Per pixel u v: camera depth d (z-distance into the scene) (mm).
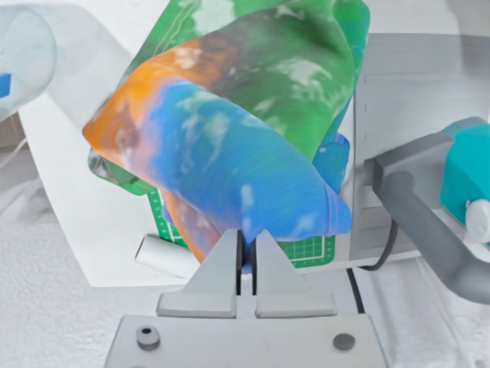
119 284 425
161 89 238
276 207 176
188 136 207
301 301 114
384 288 442
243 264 168
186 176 204
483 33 291
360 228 390
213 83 273
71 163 347
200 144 198
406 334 365
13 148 1134
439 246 224
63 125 328
